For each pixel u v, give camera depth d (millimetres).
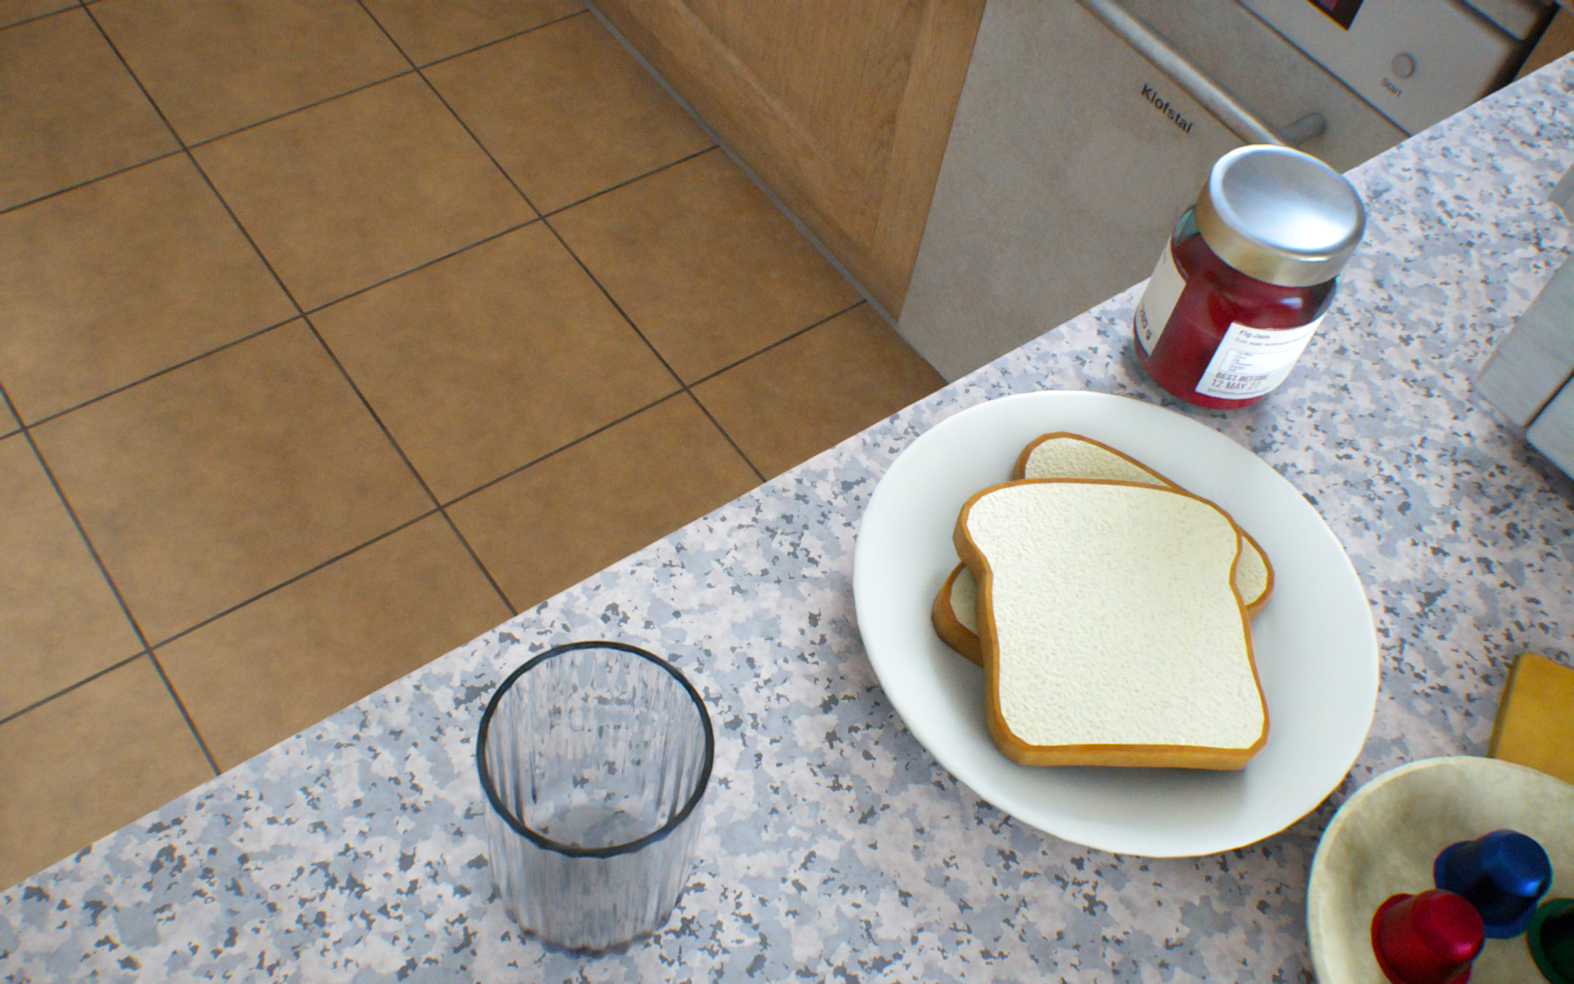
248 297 1783
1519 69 1013
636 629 547
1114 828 503
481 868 489
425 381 1742
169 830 484
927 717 518
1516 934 510
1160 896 512
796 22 1648
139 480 1618
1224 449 605
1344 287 699
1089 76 1299
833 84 1643
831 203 1751
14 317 1724
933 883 504
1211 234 579
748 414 1772
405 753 509
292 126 1959
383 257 1846
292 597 1558
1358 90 1078
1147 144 1278
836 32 1596
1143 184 1303
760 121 1800
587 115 2040
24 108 1919
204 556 1573
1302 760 529
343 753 506
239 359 1728
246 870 479
